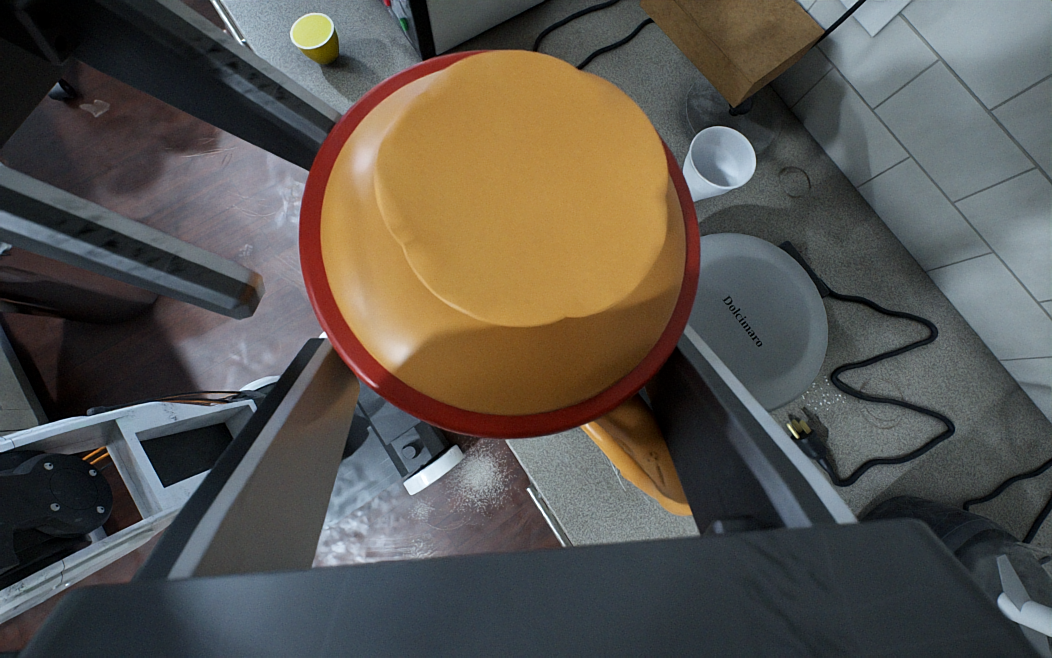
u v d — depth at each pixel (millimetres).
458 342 70
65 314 1150
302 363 86
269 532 64
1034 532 472
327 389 88
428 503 1295
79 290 1108
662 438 97
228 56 79
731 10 432
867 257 528
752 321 399
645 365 82
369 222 71
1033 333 466
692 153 485
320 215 76
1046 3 334
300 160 100
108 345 1317
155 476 480
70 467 439
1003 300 473
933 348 511
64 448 473
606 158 65
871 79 463
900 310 517
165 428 530
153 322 1339
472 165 62
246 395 702
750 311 400
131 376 1305
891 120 468
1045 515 477
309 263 75
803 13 438
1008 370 510
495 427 76
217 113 91
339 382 95
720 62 434
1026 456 493
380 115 77
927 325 513
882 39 435
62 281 1055
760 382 390
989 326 501
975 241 465
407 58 536
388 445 1130
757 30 430
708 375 80
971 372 508
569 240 62
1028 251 430
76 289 1099
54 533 393
